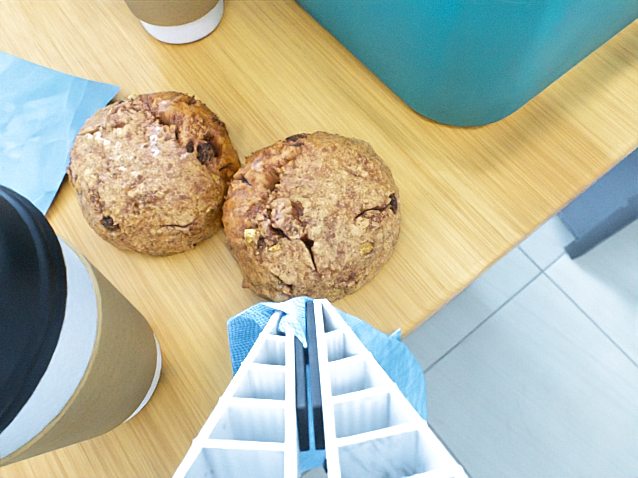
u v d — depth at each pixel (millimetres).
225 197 182
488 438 984
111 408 133
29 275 88
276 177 178
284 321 103
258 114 223
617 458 962
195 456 73
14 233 89
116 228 180
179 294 191
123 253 198
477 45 165
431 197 203
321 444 87
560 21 157
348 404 83
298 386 86
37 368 87
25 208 98
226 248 197
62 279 94
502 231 196
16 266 86
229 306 188
